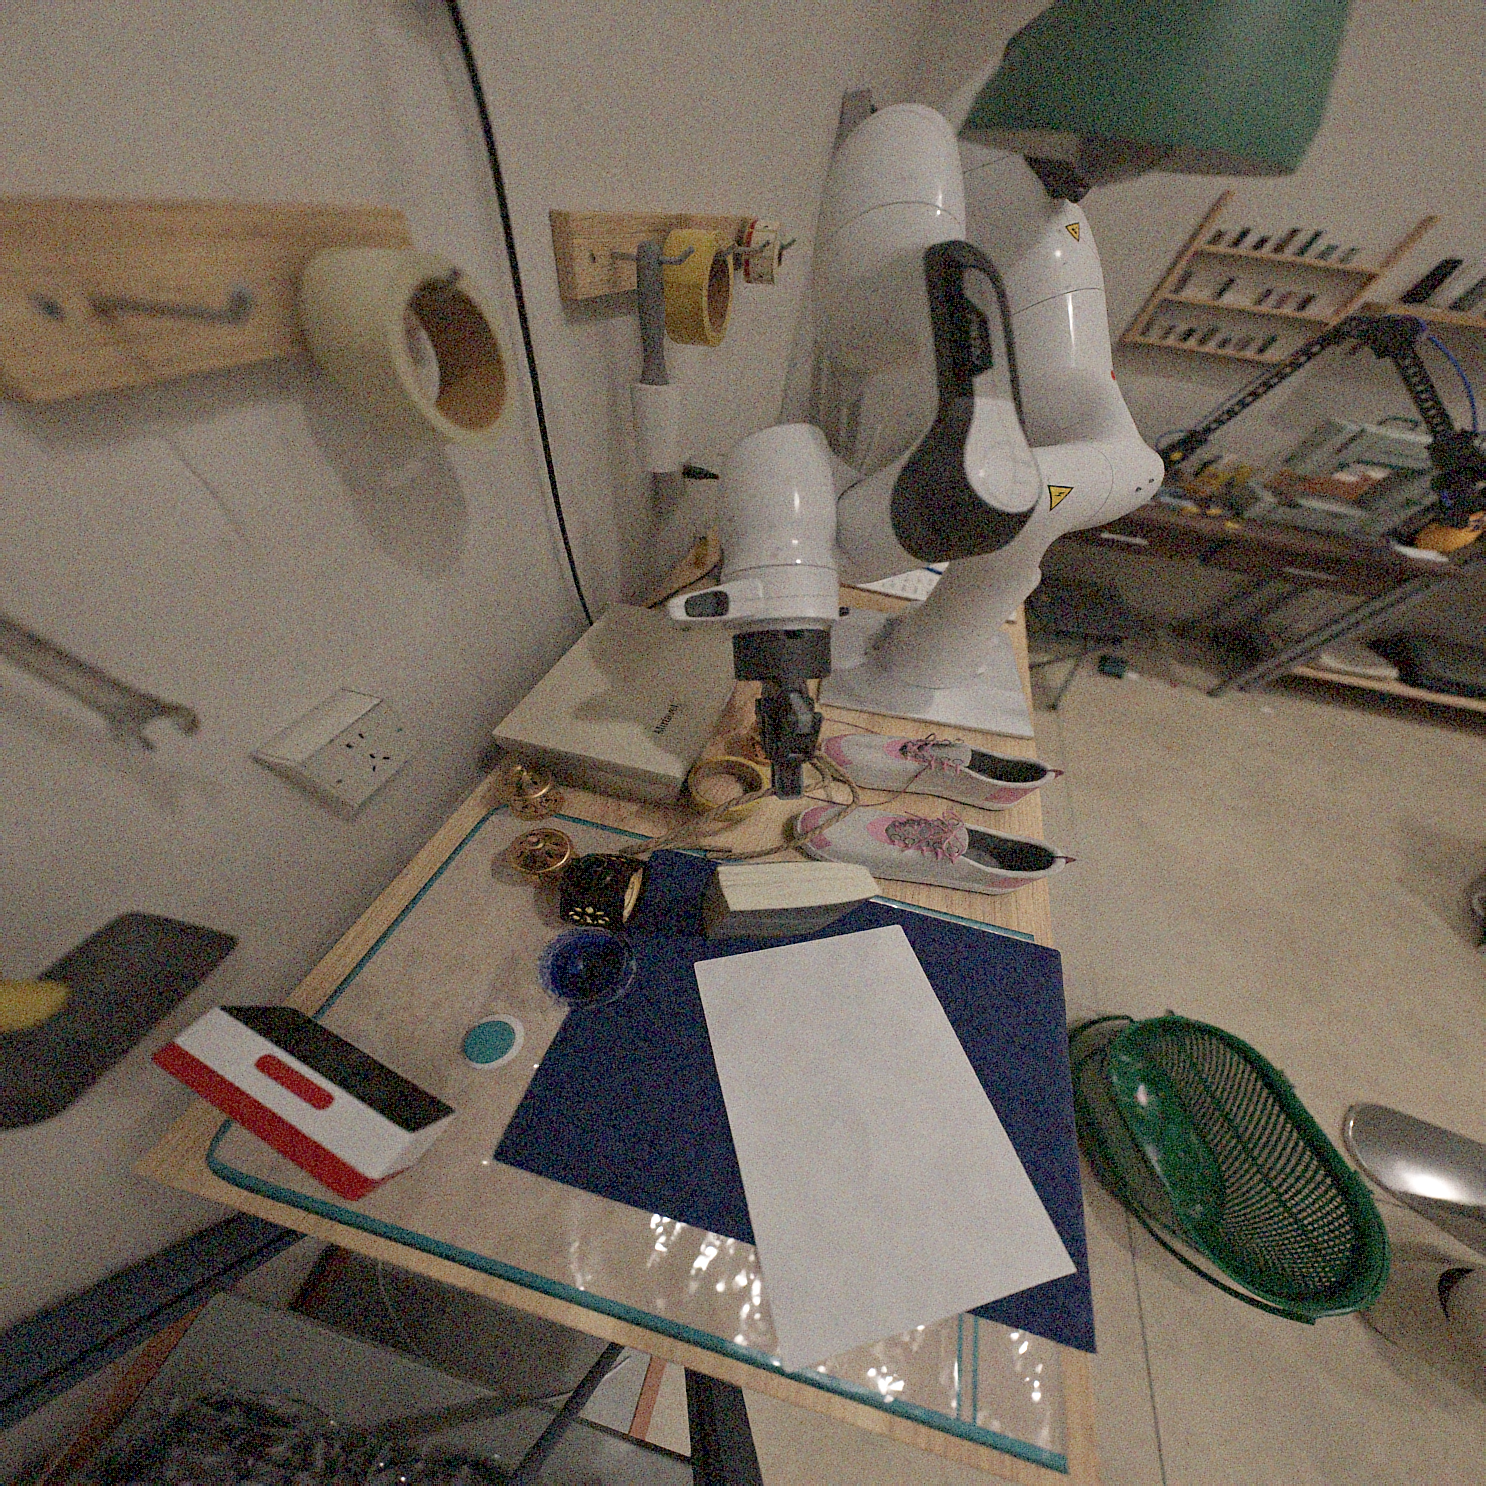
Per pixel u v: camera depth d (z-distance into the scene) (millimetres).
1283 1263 824
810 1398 314
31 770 239
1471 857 1609
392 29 256
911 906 542
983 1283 351
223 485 265
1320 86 203
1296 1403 805
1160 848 1520
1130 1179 885
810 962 488
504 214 338
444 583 443
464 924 486
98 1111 337
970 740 723
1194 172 280
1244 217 1323
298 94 233
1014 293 458
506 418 325
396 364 247
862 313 362
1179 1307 866
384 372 251
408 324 304
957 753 595
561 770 573
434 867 522
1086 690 2014
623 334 545
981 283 323
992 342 320
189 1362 437
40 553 215
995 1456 305
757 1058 430
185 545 260
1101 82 201
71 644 235
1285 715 2023
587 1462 421
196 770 309
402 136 279
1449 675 1880
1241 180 1275
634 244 474
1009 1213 377
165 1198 422
